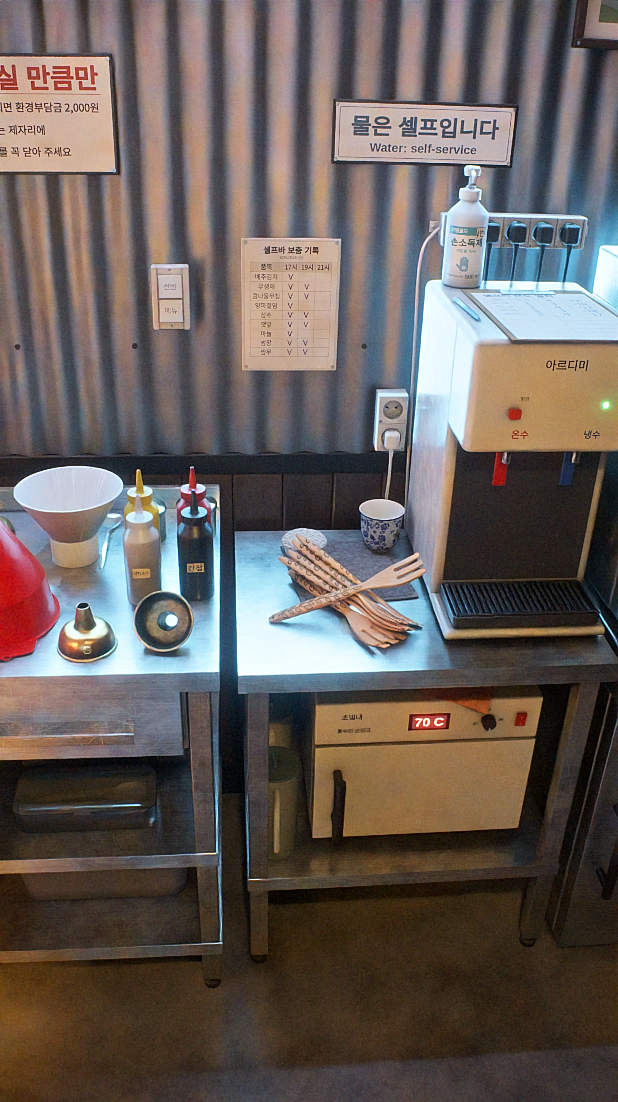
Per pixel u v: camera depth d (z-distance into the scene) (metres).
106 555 1.778
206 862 1.711
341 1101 1.698
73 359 1.816
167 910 1.894
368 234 1.734
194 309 1.790
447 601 1.657
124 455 1.915
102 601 1.634
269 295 1.770
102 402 1.853
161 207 1.681
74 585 1.678
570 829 1.893
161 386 1.860
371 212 1.713
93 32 1.539
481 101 1.646
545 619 1.627
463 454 1.589
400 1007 1.875
